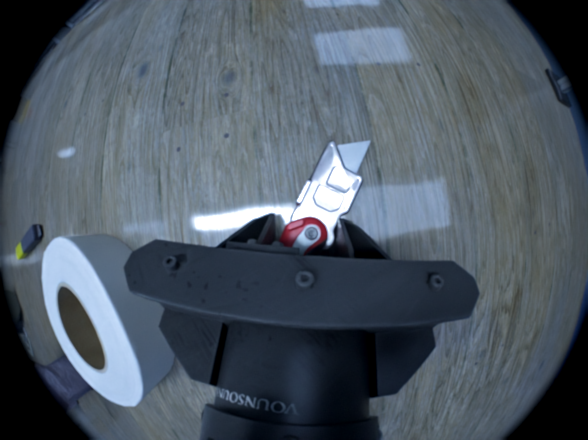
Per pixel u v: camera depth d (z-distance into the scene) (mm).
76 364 100
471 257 138
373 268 60
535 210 133
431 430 134
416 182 141
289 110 146
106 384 99
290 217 132
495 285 135
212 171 148
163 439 151
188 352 65
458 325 137
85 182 156
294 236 124
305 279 55
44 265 103
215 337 72
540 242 132
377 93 143
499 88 136
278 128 146
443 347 137
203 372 61
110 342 97
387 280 57
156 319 132
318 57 145
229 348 65
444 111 140
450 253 139
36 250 165
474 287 53
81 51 168
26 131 178
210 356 66
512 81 134
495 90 136
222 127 148
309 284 53
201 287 53
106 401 156
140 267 55
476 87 138
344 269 59
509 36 132
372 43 143
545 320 127
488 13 134
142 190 151
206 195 148
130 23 160
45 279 103
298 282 53
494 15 133
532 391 121
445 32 139
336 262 61
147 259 58
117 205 153
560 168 129
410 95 142
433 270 59
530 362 127
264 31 148
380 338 73
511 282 134
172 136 150
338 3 145
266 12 149
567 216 127
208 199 148
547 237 131
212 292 52
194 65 151
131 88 155
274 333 61
